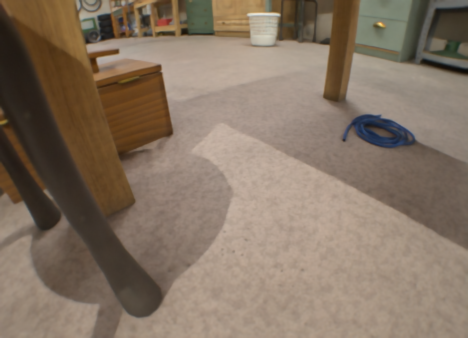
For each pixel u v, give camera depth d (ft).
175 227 0.918
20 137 0.278
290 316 0.623
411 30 4.508
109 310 0.630
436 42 5.182
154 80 1.334
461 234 0.796
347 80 2.031
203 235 0.884
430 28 5.054
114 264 0.489
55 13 0.517
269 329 0.595
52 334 0.547
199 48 5.832
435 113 1.965
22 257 0.761
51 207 0.896
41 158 0.306
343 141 1.462
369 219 0.914
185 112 1.930
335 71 1.961
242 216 0.961
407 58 5.138
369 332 0.557
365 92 2.394
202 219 0.952
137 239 0.867
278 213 0.968
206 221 0.943
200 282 0.724
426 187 1.059
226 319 0.624
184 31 14.158
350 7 1.573
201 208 1.004
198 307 0.654
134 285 0.551
